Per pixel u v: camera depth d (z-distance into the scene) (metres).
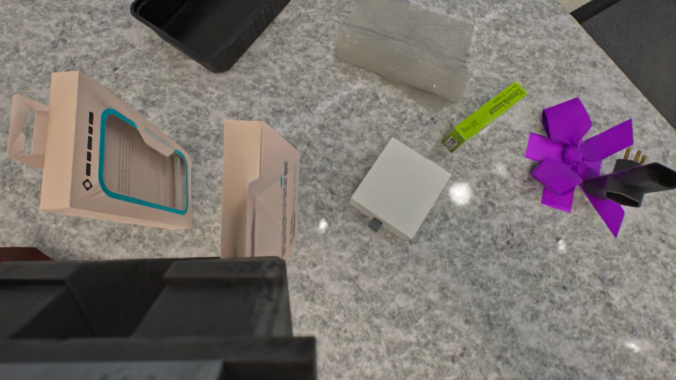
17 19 0.410
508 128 0.390
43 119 0.198
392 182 0.332
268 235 0.161
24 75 0.391
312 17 0.421
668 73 1.275
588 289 0.347
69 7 0.416
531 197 0.370
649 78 1.268
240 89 0.394
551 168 0.358
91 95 0.219
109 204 0.223
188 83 0.394
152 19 0.393
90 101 0.218
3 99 0.383
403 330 0.333
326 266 0.346
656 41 1.310
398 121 0.389
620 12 1.340
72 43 0.403
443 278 0.346
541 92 0.403
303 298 0.338
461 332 0.334
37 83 0.389
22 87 0.387
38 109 0.195
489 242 0.357
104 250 0.345
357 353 0.327
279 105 0.390
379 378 0.322
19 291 0.060
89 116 0.215
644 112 0.400
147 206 0.270
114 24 0.411
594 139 0.389
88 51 0.401
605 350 0.333
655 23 1.331
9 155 0.174
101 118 0.226
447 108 0.395
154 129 0.297
